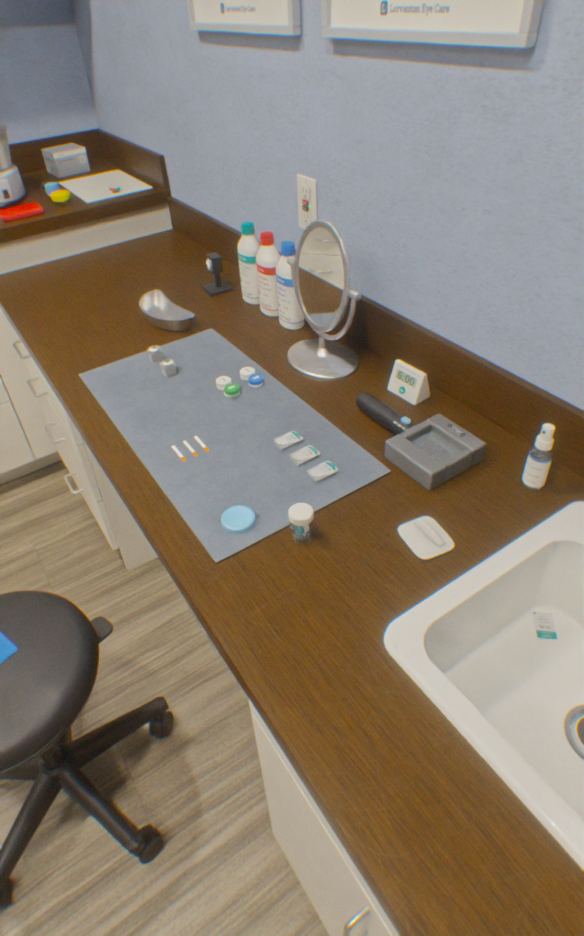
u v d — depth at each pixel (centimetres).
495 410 101.1
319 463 96.8
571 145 74.8
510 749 59.9
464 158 89.1
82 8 191.7
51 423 176.1
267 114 127.6
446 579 77.7
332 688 66.9
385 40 90.5
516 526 84.1
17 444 204.7
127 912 115.5
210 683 151.8
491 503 87.9
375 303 119.6
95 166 217.0
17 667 102.1
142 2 155.9
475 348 102.3
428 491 90.7
